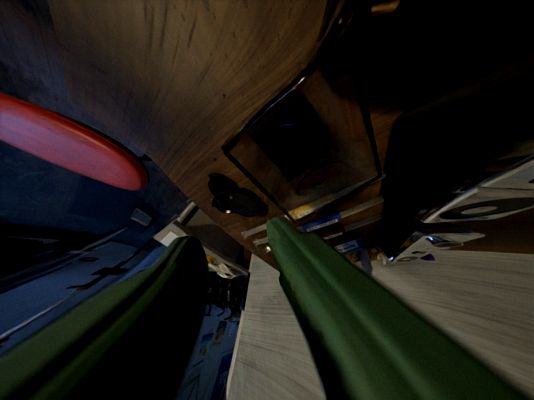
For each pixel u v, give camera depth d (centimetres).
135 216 165.0
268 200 17.4
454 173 7.2
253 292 46.1
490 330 19.8
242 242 25.6
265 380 25.2
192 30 7.1
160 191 124.1
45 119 38.4
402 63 7.5
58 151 44.5
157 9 7.0
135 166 48.6
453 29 6.5
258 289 46.3
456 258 24.7
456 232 10.3
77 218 177.8
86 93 9.9
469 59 7.7
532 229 18.1
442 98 7.5
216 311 406.0
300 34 6.8
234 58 7.5
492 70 7.4
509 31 7.4
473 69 8.0
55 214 170.3
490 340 19.4
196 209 52.4
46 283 204.1
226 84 8.5
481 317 20.4
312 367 23.0
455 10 5.9
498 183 6.6
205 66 7.9
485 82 6.5
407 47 6.8
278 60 7.5
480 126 6.4
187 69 8.0
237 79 8.3
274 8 6.5
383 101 8.6
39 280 202.5
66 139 41.0
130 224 186.0
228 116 10.5
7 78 72.8
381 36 6.2
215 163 14.0
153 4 7.0
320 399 21.1
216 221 21.4
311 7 6.4
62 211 164.3
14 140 43.6
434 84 8.2
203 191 17.0
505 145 6.1
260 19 6.6
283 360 25.5
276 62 7.5
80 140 40.9
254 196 16.8
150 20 7.2
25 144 44.1
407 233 12.6
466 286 22.3
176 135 11.5
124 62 8.4
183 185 16.4
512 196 7.2
